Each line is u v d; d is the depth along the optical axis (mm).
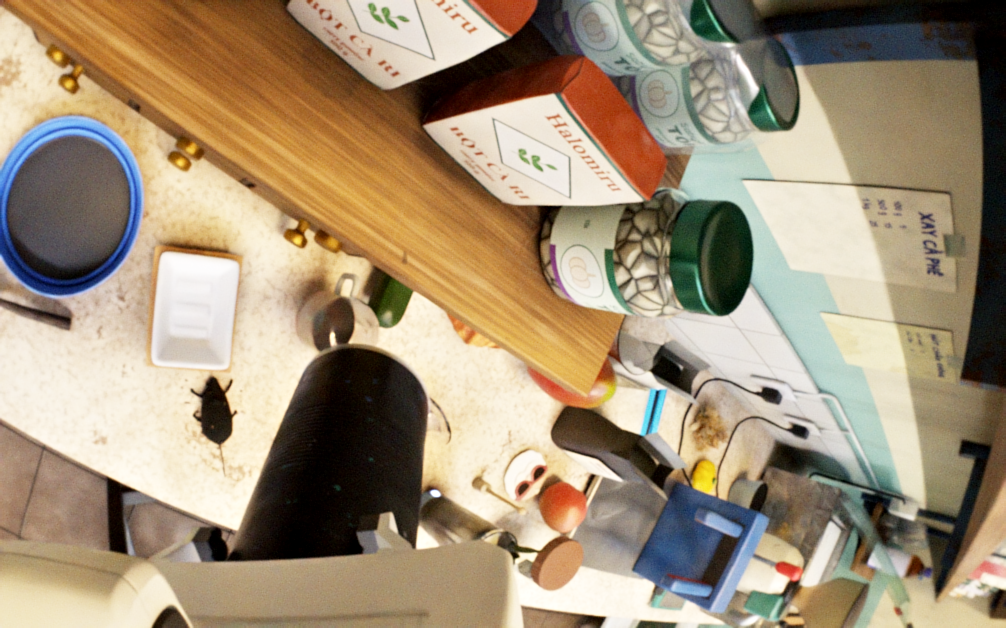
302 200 253
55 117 432
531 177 271
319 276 648
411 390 381
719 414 1227
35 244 438
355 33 223
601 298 312
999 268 165
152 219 521
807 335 773
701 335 983
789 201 509
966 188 336
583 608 1039
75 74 403
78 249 470
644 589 1165
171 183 528
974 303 170
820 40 290
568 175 250
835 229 503
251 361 610
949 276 441
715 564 950
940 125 305
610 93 216
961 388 618
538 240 340
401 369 389
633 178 229
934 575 1579
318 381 355
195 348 544
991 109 188
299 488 263
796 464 1613
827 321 691
